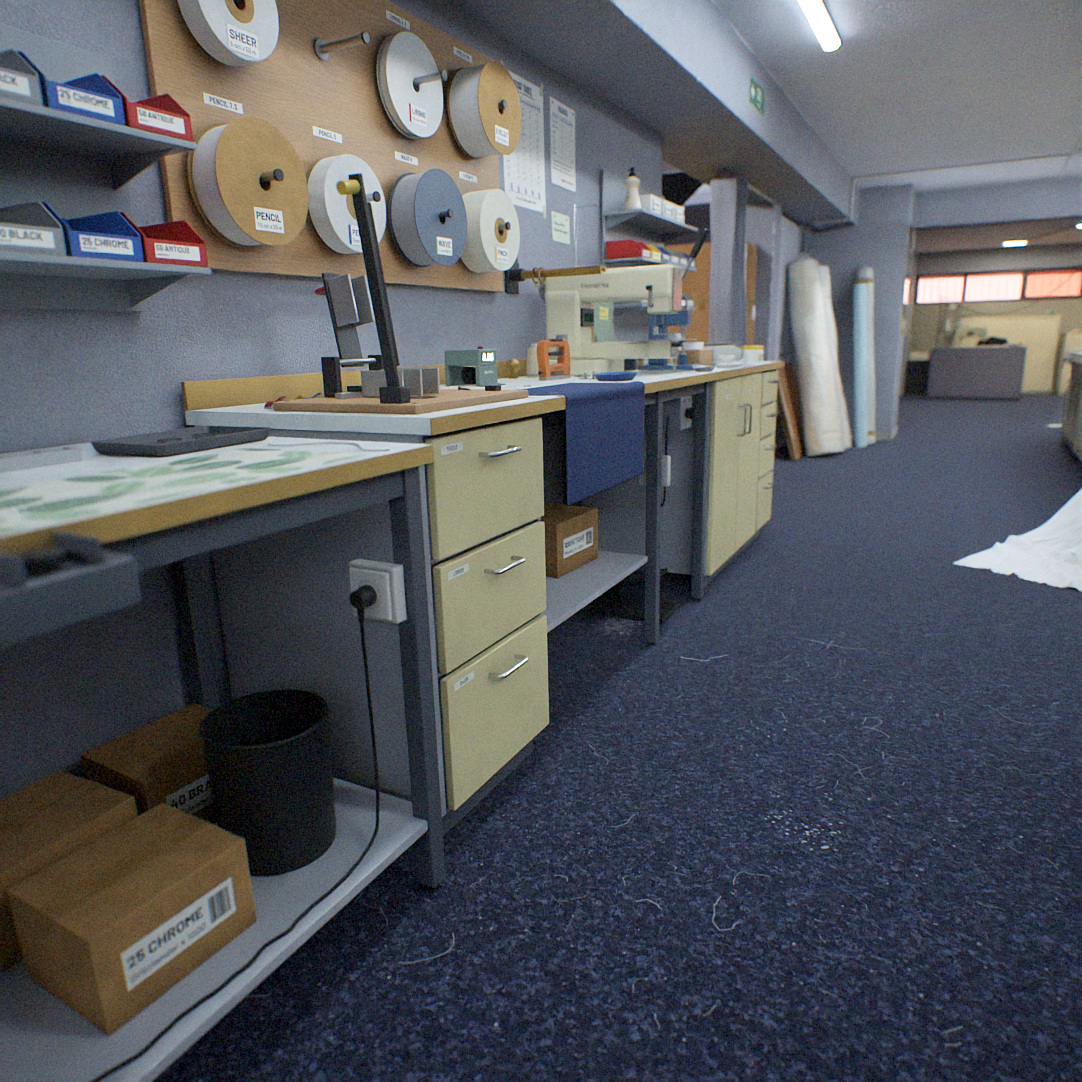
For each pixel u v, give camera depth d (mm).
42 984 1079
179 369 1629
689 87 3110
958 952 1314
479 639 1598
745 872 1526
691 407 2732
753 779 1847
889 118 4848
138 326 1538
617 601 3064
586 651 2632
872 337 7230
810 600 3080
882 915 1403
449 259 2186
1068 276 12265
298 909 1228
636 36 2570
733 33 3363
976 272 12846
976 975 1266
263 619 1694
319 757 1318
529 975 1291
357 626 1562
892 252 7154
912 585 3231
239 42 1552
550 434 3131
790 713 2165
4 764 1395
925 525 4226
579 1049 1153
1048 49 3699
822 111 4665
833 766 1893
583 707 2231
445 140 2293
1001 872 1506
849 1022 1186
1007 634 2685
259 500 989
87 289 1422
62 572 715
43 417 1396
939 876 1500
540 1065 1129
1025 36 3529
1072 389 6422
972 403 11258
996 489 5136
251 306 1775
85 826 1208
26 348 1359
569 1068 1123
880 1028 1174
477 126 2250
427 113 2134
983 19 3327
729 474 3222
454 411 1453
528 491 1718
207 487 942
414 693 1388
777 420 6948
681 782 1842
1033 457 6384
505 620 1685
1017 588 3160
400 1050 1158
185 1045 1003
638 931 1381
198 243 1409
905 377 13258
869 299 7188
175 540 918
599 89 3109
